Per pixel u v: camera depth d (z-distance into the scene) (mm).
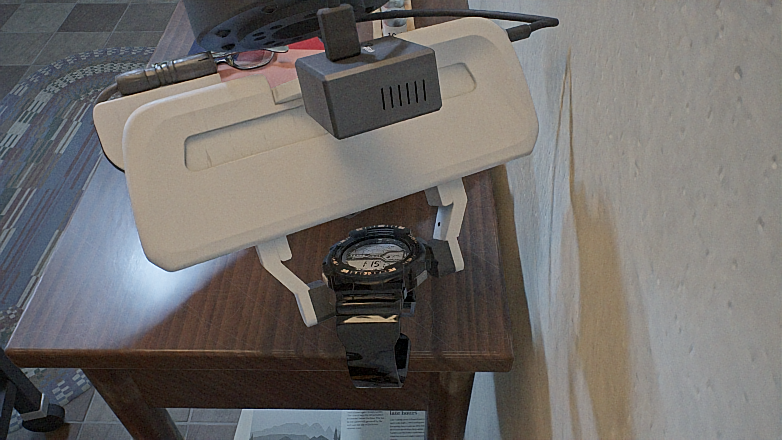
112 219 483
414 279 296
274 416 945
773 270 154
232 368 413
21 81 1996
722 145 179
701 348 191
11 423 1213
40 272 1466
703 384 190
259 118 285
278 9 273
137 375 477
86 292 436
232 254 458
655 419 226
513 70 312
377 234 328
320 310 302
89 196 501
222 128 281
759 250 160
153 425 532
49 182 1675
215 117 277
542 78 416
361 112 218
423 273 300
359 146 296
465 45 305
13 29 2227
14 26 2241
